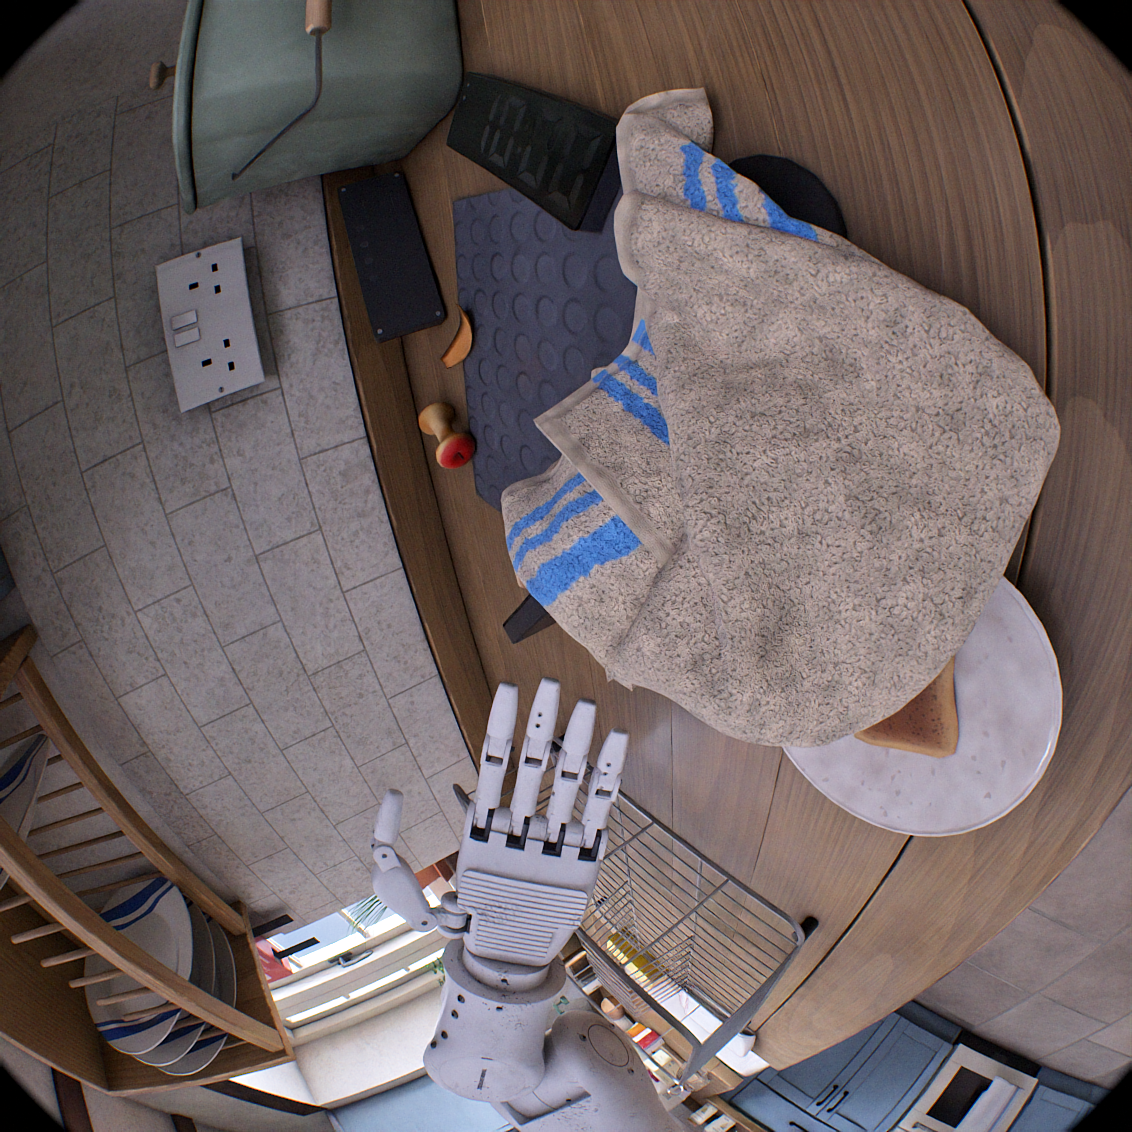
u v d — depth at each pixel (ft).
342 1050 3.183
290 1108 2.206
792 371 0.437
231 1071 0.846
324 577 1.653
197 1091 1.539
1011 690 0.397
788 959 0.884
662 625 0.518
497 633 1.814
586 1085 0.644
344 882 2.033
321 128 0.685
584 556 0.601
